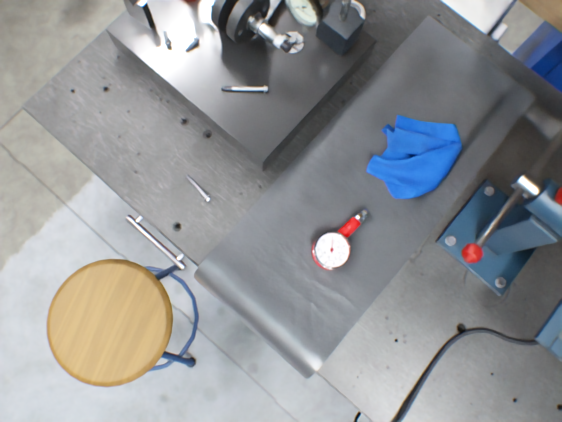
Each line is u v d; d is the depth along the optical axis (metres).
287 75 0.746
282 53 0.753
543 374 0.726
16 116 1.718
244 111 0.730
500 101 0.818
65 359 1.041
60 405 1.523
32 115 0.780
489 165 0.794
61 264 1.616
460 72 0.826
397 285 0.746
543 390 0.721
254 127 0.726
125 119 0.784
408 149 0.768
